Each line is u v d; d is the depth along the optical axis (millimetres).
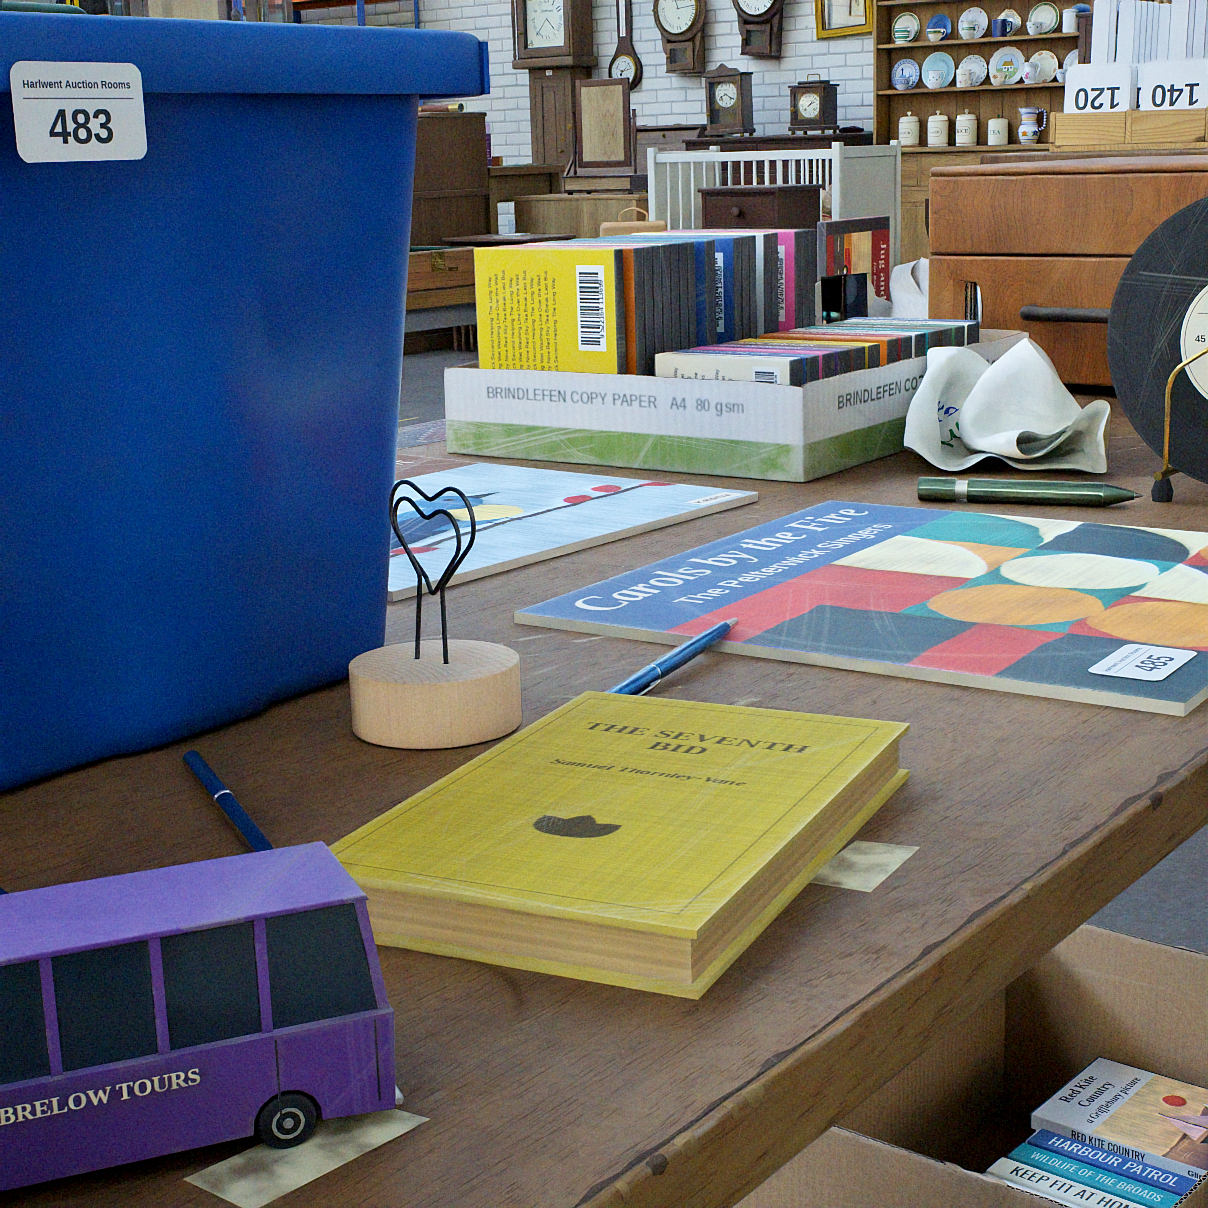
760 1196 1486
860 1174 1413
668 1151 416
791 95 10806
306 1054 419
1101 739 690
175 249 660
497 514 1126
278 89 661
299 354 726
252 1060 414
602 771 612
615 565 1003
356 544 774
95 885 429
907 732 705
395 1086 434
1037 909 560
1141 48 3730
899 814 620
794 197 7943
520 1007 489
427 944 524
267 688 742
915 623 842
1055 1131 1649
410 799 591
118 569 678
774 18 11113
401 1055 465
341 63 683
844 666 792
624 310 1314
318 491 750
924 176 10344
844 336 1400
